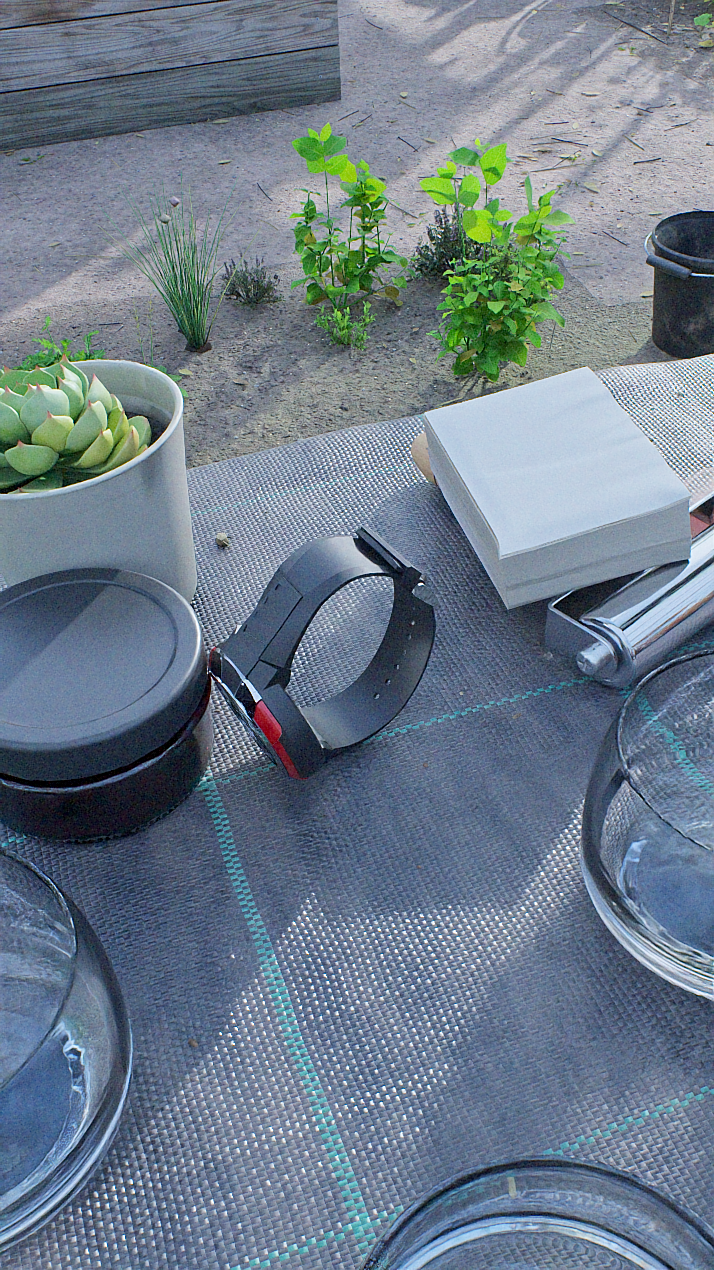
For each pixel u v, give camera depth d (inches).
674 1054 12.74
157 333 87.16
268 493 20.63
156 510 16.31
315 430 77.05
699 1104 12.32
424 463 20.15
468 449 17.61
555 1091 12.47
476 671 17.19
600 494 16.52
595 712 16.51
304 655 17.55
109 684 14.40
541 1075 12.61
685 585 16.73
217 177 111.11
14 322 91.01
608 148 113.24
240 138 118.48
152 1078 12.73
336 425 77.31
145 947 13.94
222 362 83.92
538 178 108.37
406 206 104.74
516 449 17.47
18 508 15.33
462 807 15.34
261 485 20.78
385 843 14.95
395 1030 13.05
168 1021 13.22
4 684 14.46
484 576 18.77
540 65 132.00
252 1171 11.96
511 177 108.75
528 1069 12.66
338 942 13.90
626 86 125.93
